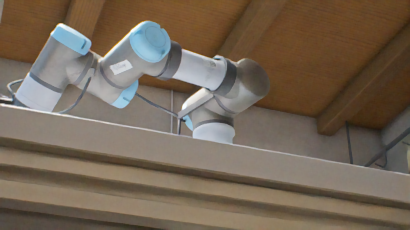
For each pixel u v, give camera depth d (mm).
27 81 1166
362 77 3260
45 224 591
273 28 3008
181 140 620
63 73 1162
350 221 666
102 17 2934
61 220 587
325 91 3423
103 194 580
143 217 583
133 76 1154
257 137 3443
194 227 600
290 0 2857
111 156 590
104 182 591
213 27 2998
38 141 572
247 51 2974
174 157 609
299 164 652
